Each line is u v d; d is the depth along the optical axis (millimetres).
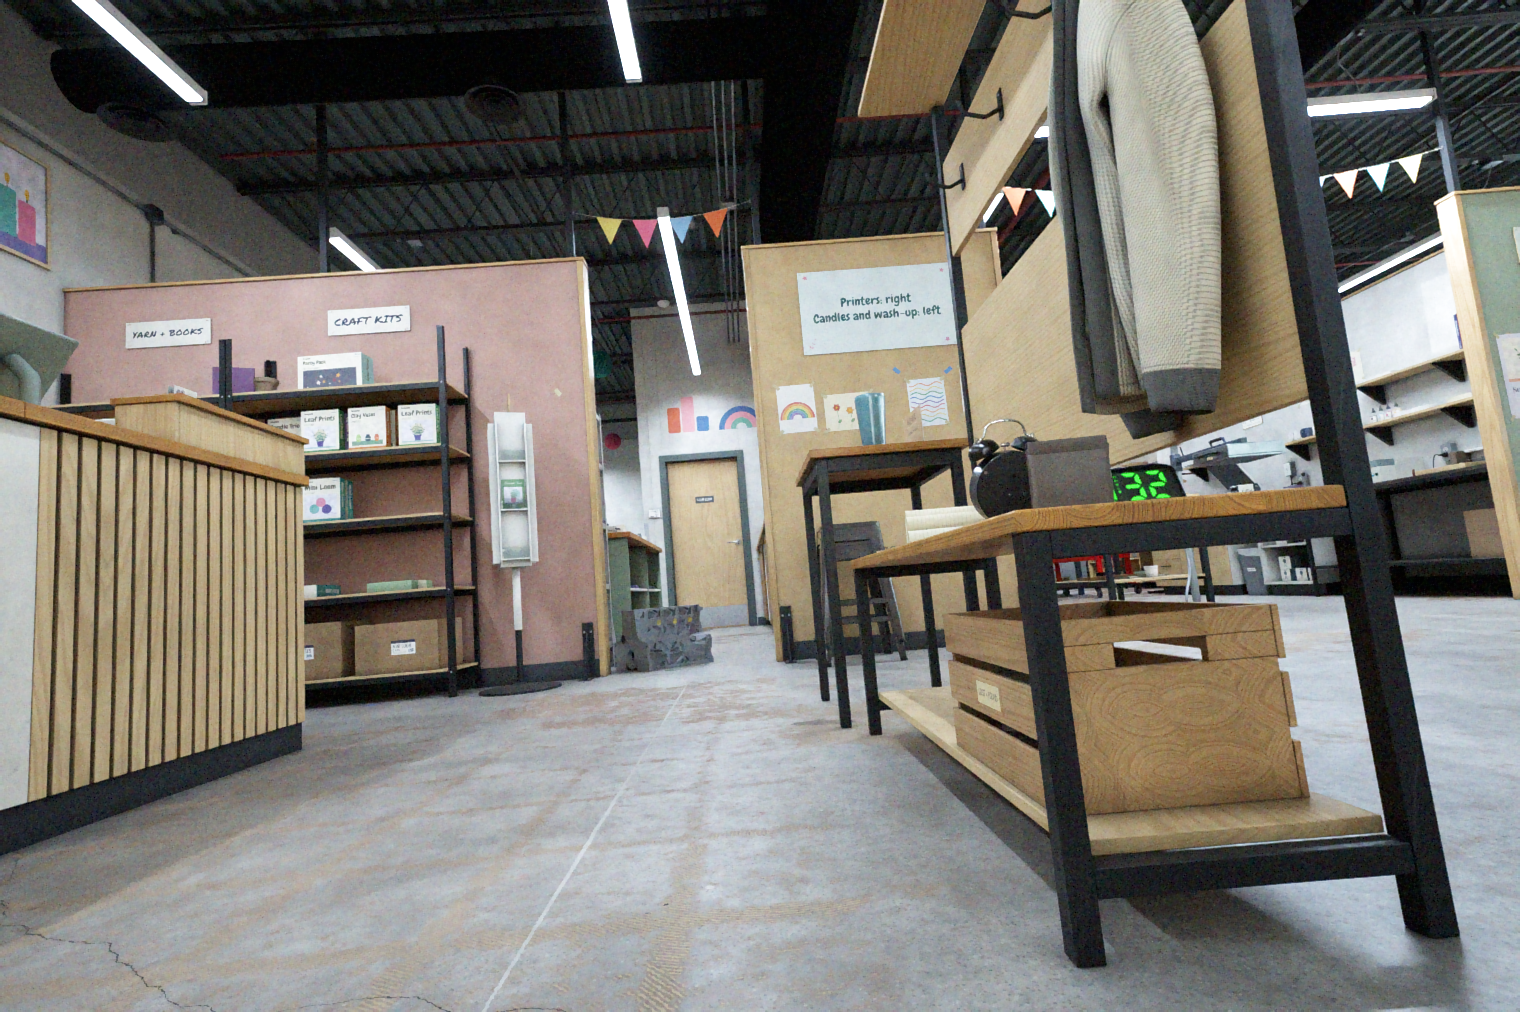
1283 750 852
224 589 2135
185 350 4181
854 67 4393
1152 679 858
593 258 7656
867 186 6640
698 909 929
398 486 4117
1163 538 776
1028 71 1480
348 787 1808
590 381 4222
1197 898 853
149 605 1875
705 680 3429
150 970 902
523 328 4236
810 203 5020
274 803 1711
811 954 792
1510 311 4364
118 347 4176
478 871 1136
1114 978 703
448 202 6353
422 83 3807
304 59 3719
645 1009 714
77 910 1133
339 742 2525
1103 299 985
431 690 3990
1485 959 695
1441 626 3261
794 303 4286
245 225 5981
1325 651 2761
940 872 982
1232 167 927
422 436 3865
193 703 1994
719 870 1053
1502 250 4406
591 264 7607
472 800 1573
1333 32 4022
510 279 4268
